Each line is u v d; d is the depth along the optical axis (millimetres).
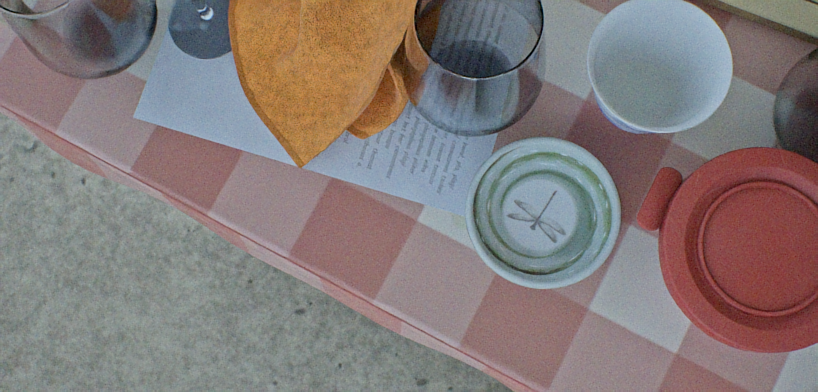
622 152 560
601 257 525
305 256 557
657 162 558
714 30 503
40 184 1357
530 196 549
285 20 569
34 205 1351
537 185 550
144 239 1332
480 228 539
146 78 585
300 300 1304
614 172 558
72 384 1295
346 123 548
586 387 533
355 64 555
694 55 527
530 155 548
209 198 567
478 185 538
